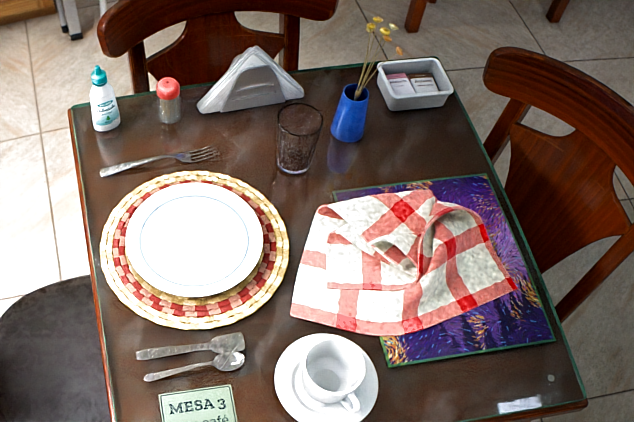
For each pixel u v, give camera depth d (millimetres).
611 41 1949
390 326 891
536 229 1149
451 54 2005
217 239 968
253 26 2149
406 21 2039
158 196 994
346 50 2062
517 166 1095
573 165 1005
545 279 1703
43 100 2154
